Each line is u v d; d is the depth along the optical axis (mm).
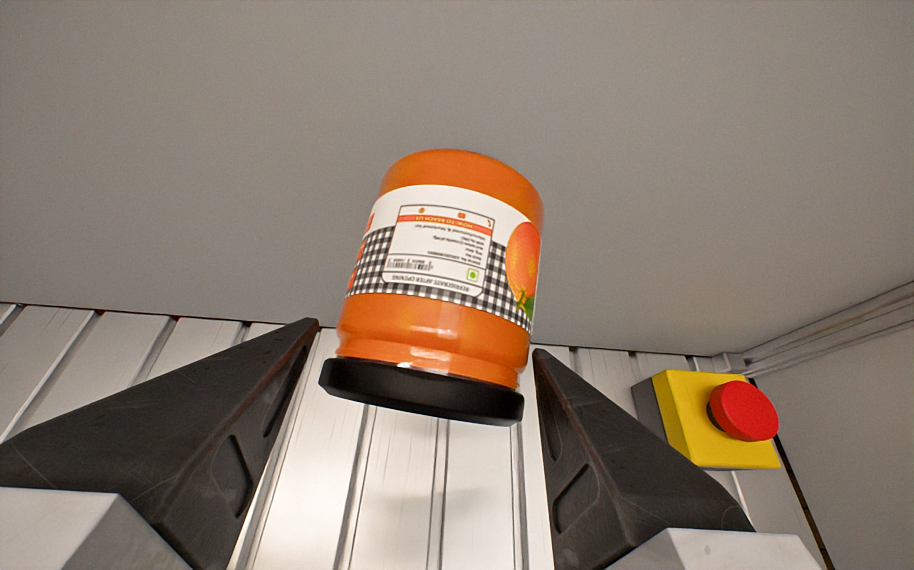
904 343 221
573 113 122
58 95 122
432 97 118
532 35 101
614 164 140
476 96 118
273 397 74
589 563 62
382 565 217
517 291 95
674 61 106
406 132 130
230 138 135
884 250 182
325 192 159
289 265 214
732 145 131
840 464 249
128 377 257
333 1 96
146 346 270
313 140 135
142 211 175
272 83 116
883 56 103
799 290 220
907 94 112
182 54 109
